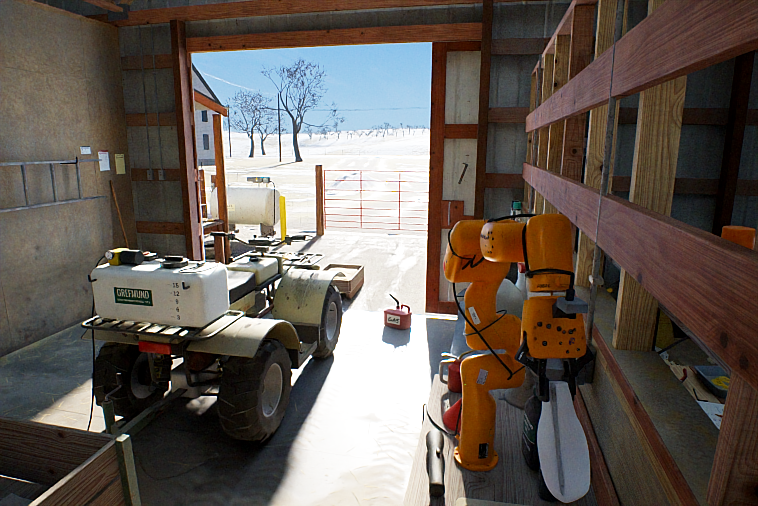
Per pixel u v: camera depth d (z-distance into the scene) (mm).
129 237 5589
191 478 2624
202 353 2787
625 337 1239
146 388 3193
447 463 1360
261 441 2882
